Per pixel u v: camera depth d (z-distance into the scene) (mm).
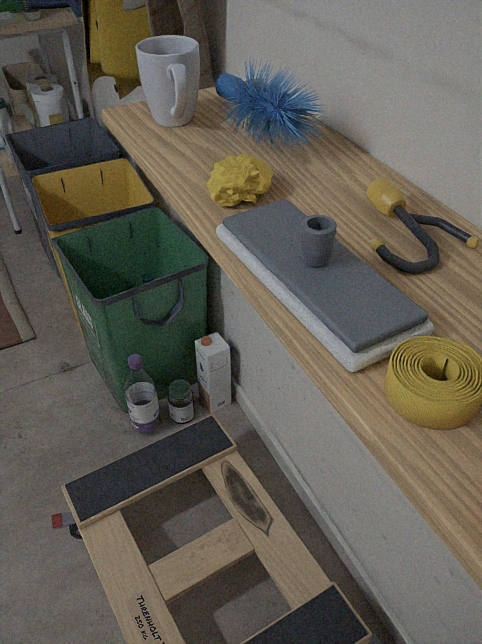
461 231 602
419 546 972
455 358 448
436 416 421
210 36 1078
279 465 1452
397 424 435
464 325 514
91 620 1189
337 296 505
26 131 1935
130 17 1103
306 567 1143
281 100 709
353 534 1205
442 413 418
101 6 1092
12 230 2252
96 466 1461
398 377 433
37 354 1754
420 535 957
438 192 672
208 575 1134
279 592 1227
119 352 1416
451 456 414
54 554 1293
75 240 1499
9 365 1721
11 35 1821
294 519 1350
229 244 592
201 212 656
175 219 1643
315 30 785
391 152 724
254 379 1462
